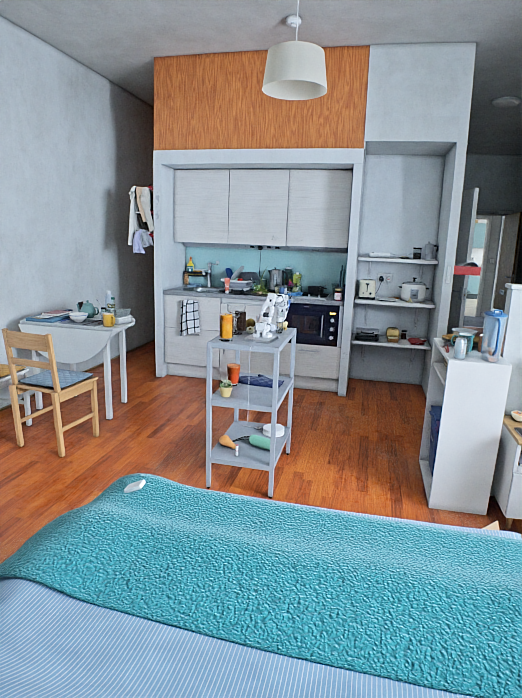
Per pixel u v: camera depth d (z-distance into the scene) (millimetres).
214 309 4573
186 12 3278
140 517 1286
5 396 3775
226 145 4177
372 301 4386
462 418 2414
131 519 1253
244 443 2853
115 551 1124
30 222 3891
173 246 4798
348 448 3289
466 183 8006
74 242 4519
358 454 3199
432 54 3638
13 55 3491
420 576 1065
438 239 4439
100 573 1049
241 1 3099
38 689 706
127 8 3224
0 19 3316
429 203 4466
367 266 4725
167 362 4877
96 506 1322
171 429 3510
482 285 9612
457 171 3781
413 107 3755
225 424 3645
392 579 1054
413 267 4624
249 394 2692
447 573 1089
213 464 2989
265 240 4563
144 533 1195
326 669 831
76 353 3521
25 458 2952
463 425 2420
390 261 4406
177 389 4440
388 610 970
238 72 4019
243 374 3085
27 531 2218
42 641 847
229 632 905
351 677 815
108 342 3516
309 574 1070
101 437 3319
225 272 5071
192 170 4594
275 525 1322
